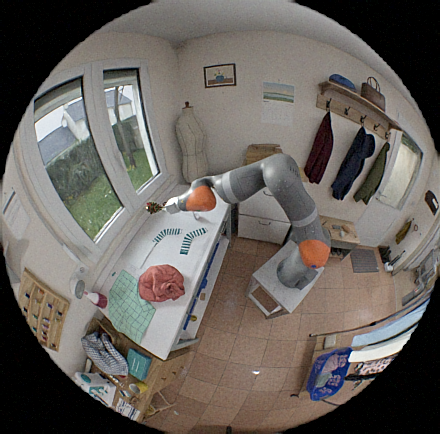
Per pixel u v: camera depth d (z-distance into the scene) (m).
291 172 0.370
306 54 0.417
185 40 0.516
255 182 0.515
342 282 1.240
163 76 0.697
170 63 0.666
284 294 0.750
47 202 0.256
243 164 1.276
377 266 1.186
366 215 1.207
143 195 0.949
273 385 0.536
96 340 0.308
